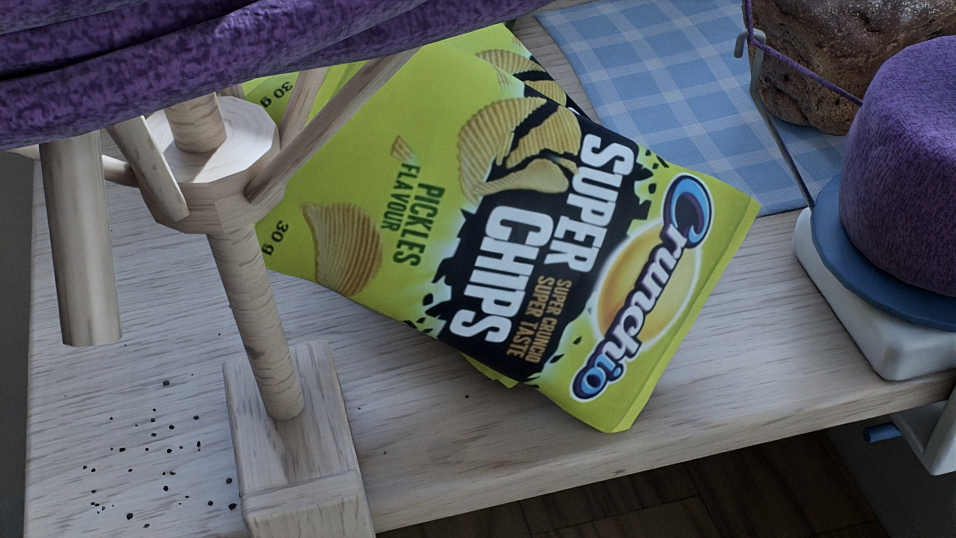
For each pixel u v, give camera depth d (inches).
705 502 48.03
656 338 15.93
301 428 15.08
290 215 14.90
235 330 17.97
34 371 17.53
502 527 47.59
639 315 15.68
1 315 37.43
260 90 16.70
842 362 16.96
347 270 14.90
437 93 14.74
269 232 14.99
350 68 14.93
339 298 18.38
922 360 16.11
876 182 15.19
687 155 20.57
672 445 16.23
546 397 16.72
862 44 18.10
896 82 15.16
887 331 16.01
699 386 16.75
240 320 13.59
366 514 14.72
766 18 19.39
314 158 14.86
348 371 17.25
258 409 15.34
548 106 15.14
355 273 14.90
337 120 10.37
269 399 14.82
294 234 14.92
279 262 15.09
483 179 14.71
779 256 18.63
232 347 17.71
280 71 5.08
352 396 16.90
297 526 14.47
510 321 15.19
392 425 16.47
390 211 14.68
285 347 14.27
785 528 46.96
